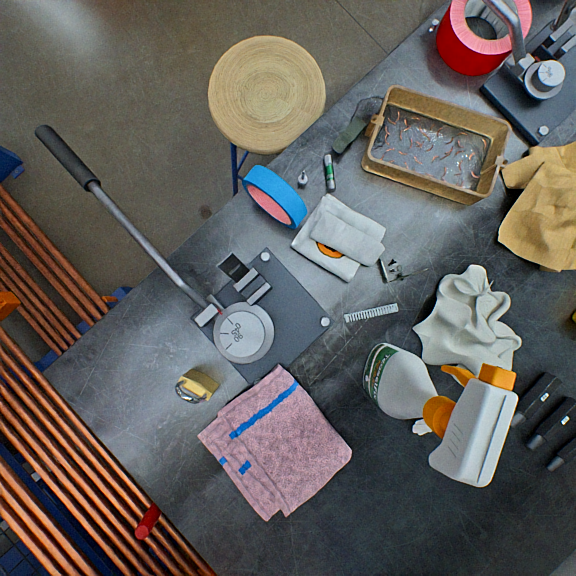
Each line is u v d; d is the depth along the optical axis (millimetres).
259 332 375
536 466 412
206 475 412
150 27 1287
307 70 701
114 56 1283
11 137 1270
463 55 408
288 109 698
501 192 426
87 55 1283
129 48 1284
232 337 375
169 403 416
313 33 1284
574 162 412
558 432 413
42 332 1099
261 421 399
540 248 399
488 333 393
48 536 639
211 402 416
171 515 410
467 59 410
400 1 1288
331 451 392
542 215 390
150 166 1264
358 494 411
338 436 397
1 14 1291
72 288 1097
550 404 415
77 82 1279
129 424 415
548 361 417
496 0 369
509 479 411
